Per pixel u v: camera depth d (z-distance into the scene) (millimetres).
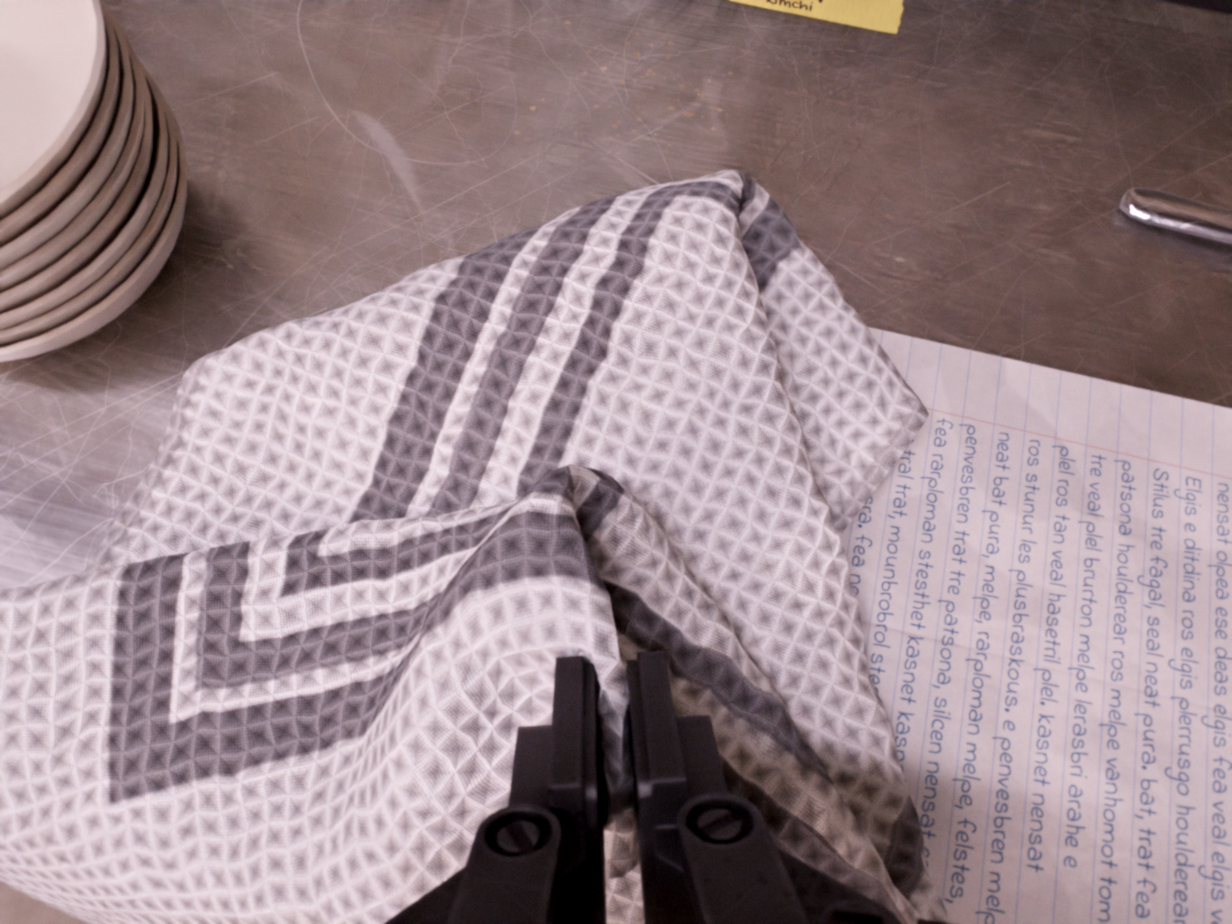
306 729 207
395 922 119
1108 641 232
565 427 227
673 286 231
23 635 213
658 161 281
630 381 227
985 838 215
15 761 206
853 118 288
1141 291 268
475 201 275
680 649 203
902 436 241
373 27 298
